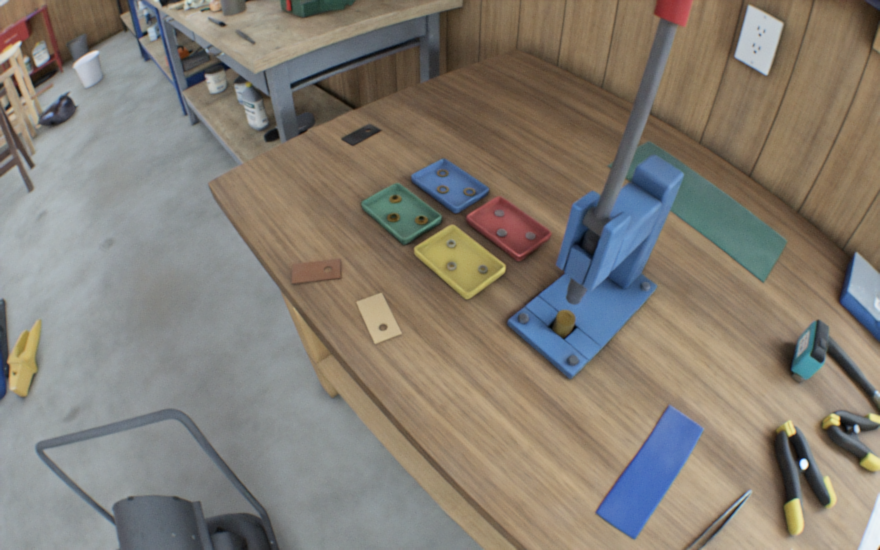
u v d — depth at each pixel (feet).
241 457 4.049
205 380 4.580
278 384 4.595
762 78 2.282
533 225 2.327
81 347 4.735
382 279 2.126
